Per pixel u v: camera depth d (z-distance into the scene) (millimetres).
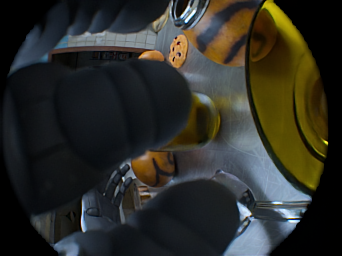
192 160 252
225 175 155
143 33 1922
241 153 152
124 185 278
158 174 272
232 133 167
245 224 123
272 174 108
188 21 83
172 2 97
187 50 263
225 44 87
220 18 72
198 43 103
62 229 2545
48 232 576
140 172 273
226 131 177
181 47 268
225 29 77
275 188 102
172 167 292
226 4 64
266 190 112
